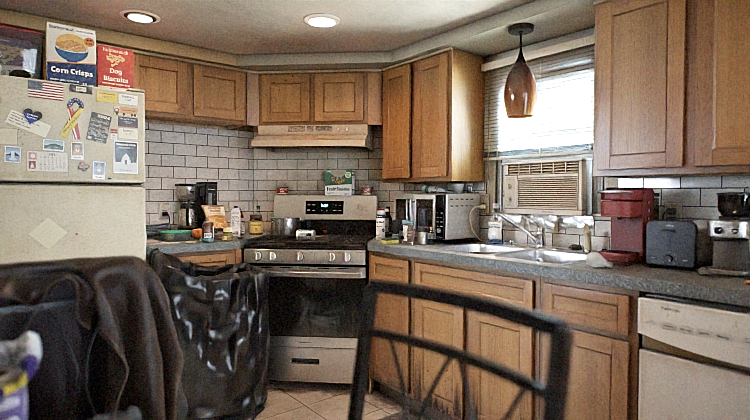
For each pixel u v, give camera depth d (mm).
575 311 1847
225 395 2447
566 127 2495
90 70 2326
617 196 1939
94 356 1316
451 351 846
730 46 1706
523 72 2356
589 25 2388
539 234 2519
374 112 3230
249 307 2542
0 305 1175
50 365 1235
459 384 2299
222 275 2473
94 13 2433
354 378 980
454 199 2807
